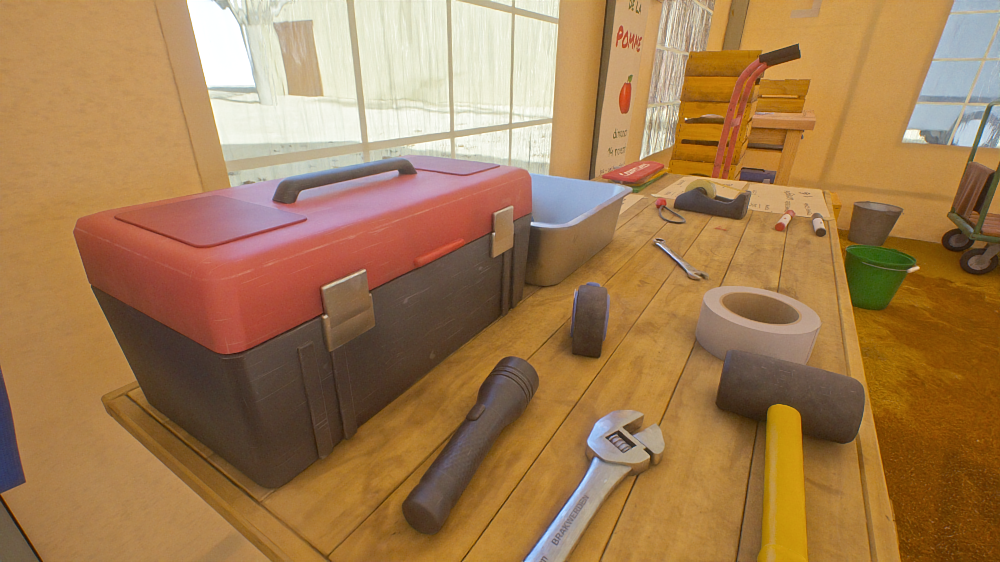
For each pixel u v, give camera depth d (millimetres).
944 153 3041
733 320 471
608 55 1544
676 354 498
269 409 299
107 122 489
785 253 798
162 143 536
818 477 345
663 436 382
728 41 3421
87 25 458
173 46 520
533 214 941
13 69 422
